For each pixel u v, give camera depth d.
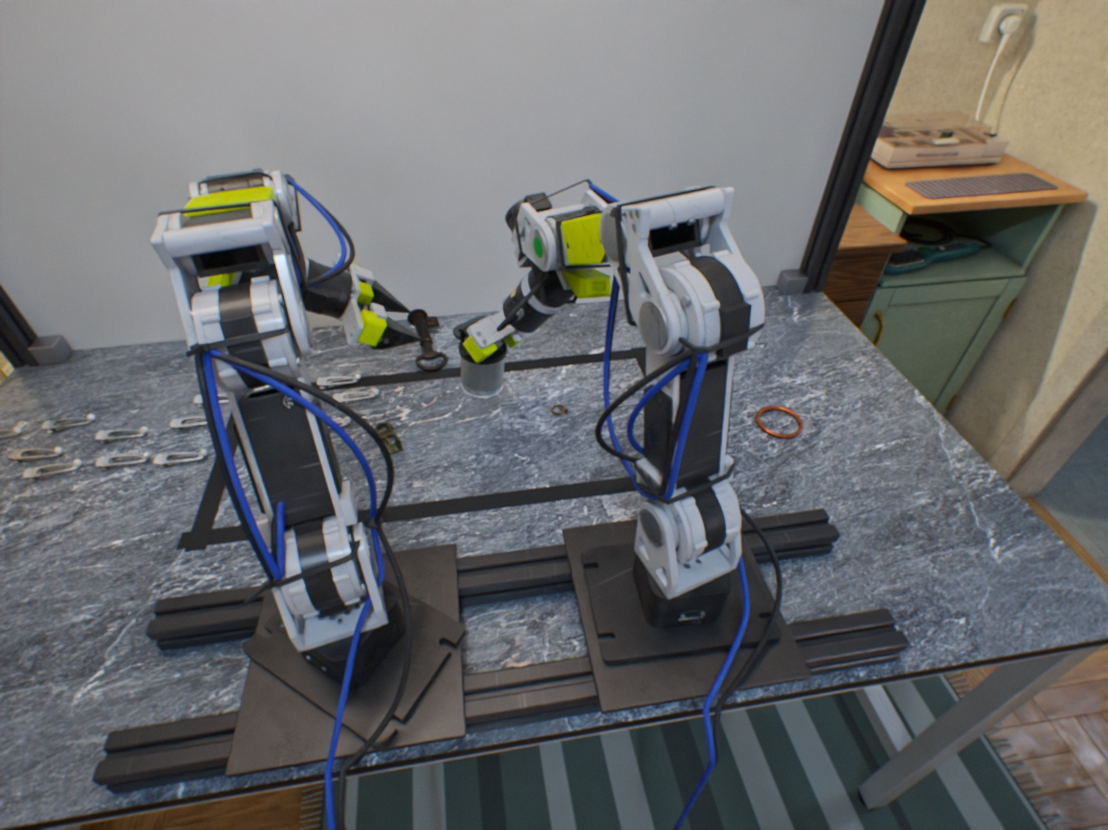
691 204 0.412
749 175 1.007
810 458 0.825
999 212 1.511
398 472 0.812
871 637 0.590
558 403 0.915
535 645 0.628
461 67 0.832
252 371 0.407
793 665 0.564
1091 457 1.795
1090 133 1.327
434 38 0.804
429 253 1.012
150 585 0.686
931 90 1.520
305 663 0.560
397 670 0.555
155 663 0.618
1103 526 1.606
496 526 0.744
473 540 0.728
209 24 0.756
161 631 0.602
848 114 0.961
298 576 0.454
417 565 0.649
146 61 0.771
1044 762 1.184
